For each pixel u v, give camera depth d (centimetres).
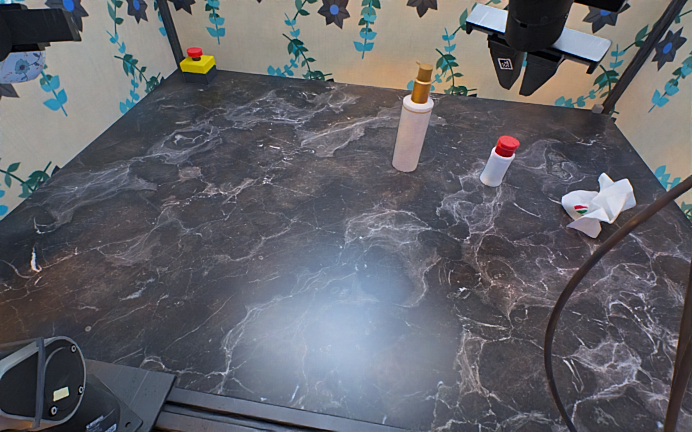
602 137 82.0
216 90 90.5
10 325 44.4
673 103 70.3
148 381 36.1
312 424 34.5
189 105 84.6
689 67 67.7
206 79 91.0
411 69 90.9
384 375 41.9
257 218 59.2
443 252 55.7
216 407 35.2
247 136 76.3
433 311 48.2
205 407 35.2
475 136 80.1
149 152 70.9
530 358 44.1
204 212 59.7
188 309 46.9
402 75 92.4
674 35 72.3
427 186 66.9
